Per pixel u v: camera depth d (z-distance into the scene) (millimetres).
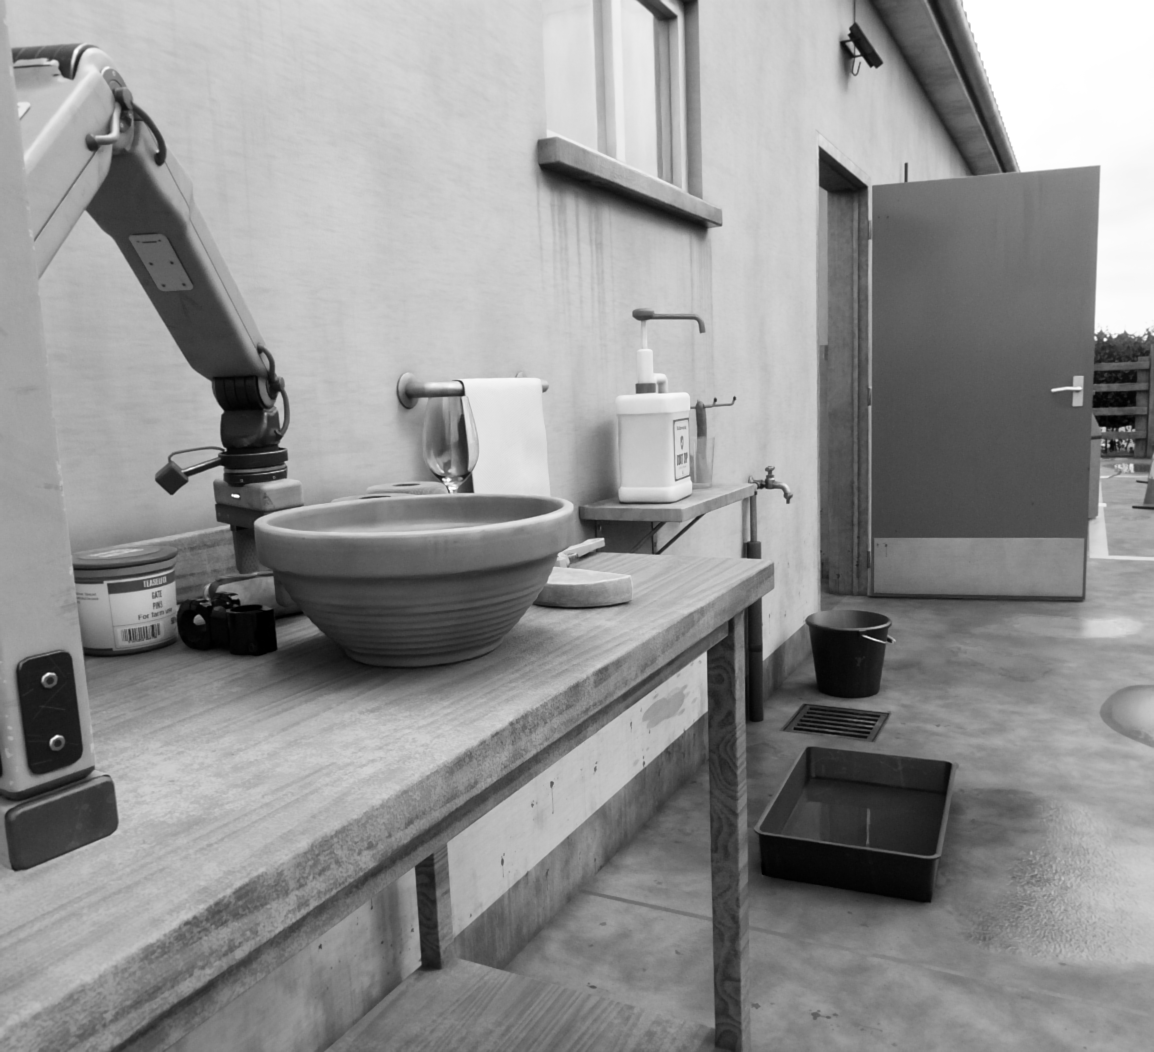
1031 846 2319
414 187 1584
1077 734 3019
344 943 1488
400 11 1538
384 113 1511
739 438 3110
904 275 4735
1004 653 3922
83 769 374
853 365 4908
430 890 1556
